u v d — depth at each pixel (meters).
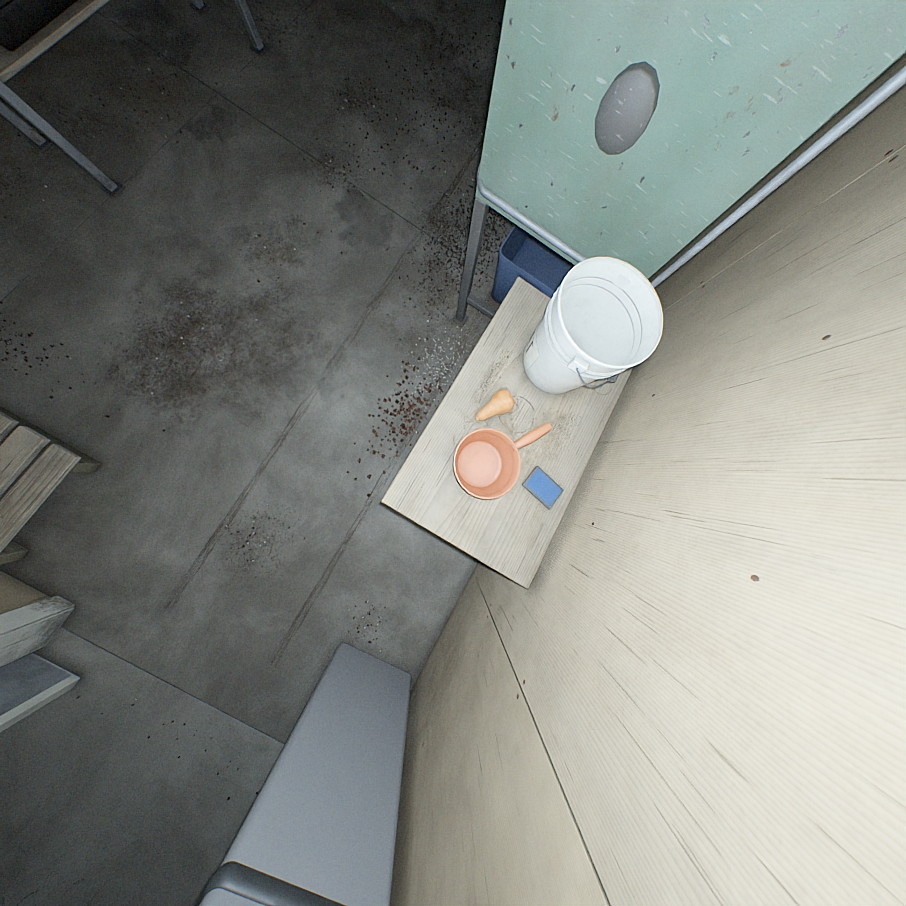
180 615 0.979
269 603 1.023
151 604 0.970
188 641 0.973
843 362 0.331
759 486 0.342
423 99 1.390
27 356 1.006
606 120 0.438
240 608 1.008
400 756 0.747
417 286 1.262
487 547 0.654
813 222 0.488
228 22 1.285
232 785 0.941
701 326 0.622
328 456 1.116
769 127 0.379
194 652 0.971
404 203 1.304
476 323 1.283
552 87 0.457
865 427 0.282
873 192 0.414
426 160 1.350
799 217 0.526
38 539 0.946
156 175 1.152
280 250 1.190
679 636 0.334
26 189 1.073
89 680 0.920
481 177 0.646
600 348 0.678
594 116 0.460
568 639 0.488
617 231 0.592
